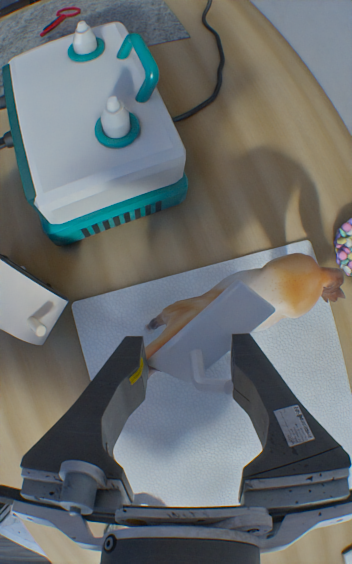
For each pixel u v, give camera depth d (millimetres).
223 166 430
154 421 383
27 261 403
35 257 404
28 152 299
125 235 413
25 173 297
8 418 377
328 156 442
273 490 119
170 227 417
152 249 412
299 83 457
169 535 93
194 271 408
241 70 454
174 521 104
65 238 370
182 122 436
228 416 388
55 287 400
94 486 117
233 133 438
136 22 458
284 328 405
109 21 457
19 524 636
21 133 303
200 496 374
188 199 422
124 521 107
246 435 386
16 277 294
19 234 406
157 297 402
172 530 94
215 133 436
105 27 323
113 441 163
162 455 379
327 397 396
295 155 439
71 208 317
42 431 378
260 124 442
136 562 86
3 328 293
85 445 138
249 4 482
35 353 389
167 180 339
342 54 375
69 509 112
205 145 433
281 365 399
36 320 303
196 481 376
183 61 451
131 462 375
